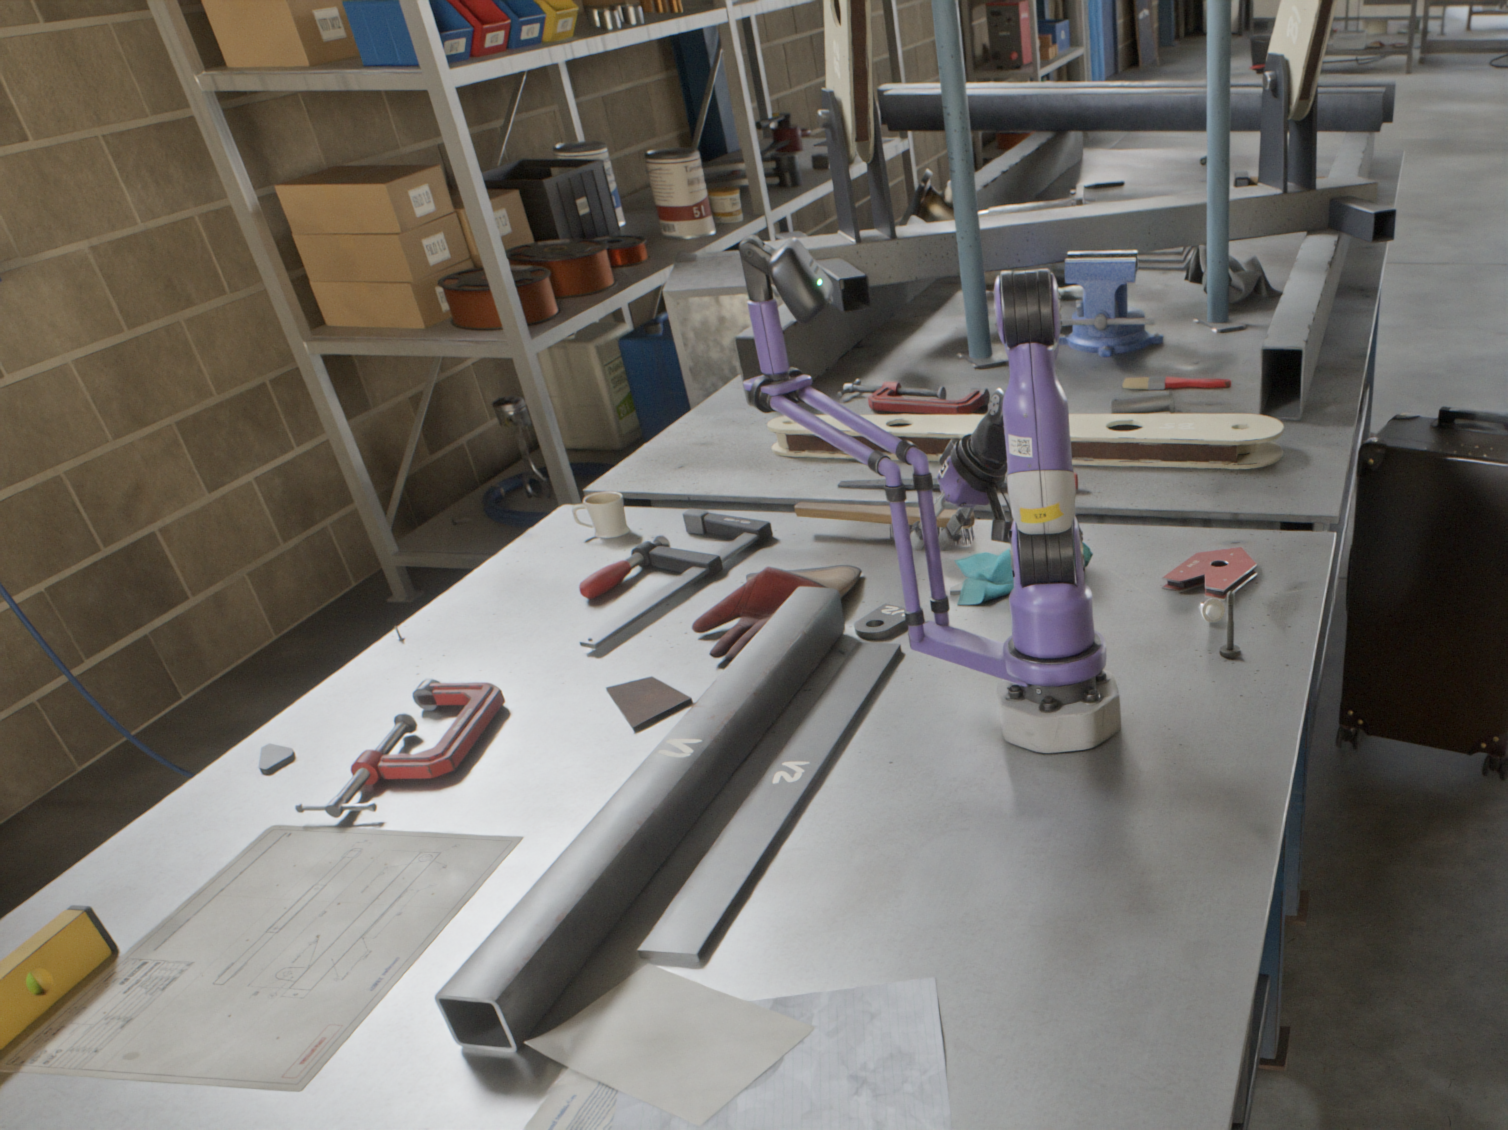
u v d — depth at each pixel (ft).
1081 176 14.541
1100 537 6.854
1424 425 9.729
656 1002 4.117
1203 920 4.382
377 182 11.811
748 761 5.218
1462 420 9.764
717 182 17.155
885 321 10.106
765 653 5.463
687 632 6.107
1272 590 6.321
